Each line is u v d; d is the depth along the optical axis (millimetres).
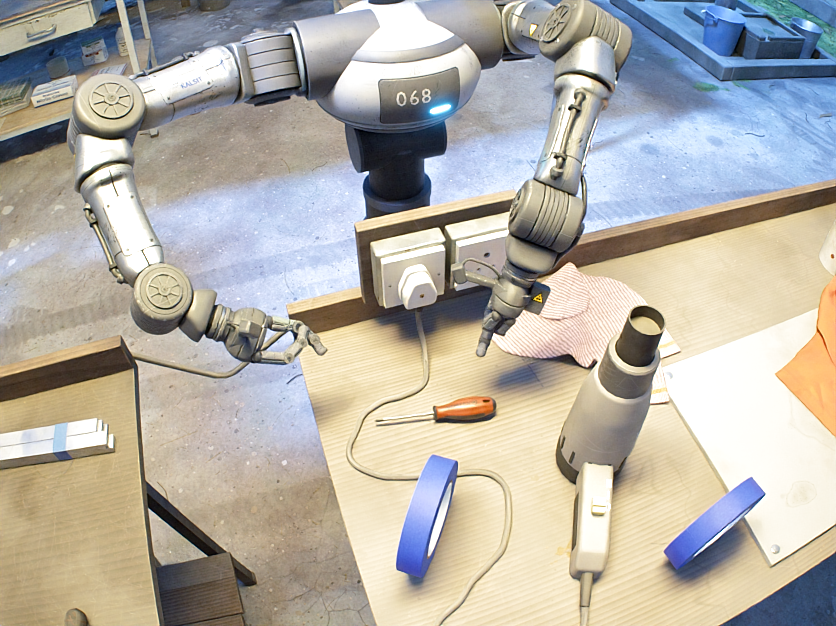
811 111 2907
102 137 580
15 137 2744
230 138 2588
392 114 779
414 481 683
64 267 2052
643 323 529
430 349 811
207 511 1450
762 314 849
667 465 689
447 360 799
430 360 799
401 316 850
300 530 1426
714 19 3053
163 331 599
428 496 542
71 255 2095
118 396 731
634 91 2895
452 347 813
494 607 583
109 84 587
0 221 2258
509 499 660
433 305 863
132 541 601
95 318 1883
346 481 683
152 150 2552
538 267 617
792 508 628
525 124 2639
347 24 745
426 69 754
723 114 2789
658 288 885
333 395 762
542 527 643
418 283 702
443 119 837
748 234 973
